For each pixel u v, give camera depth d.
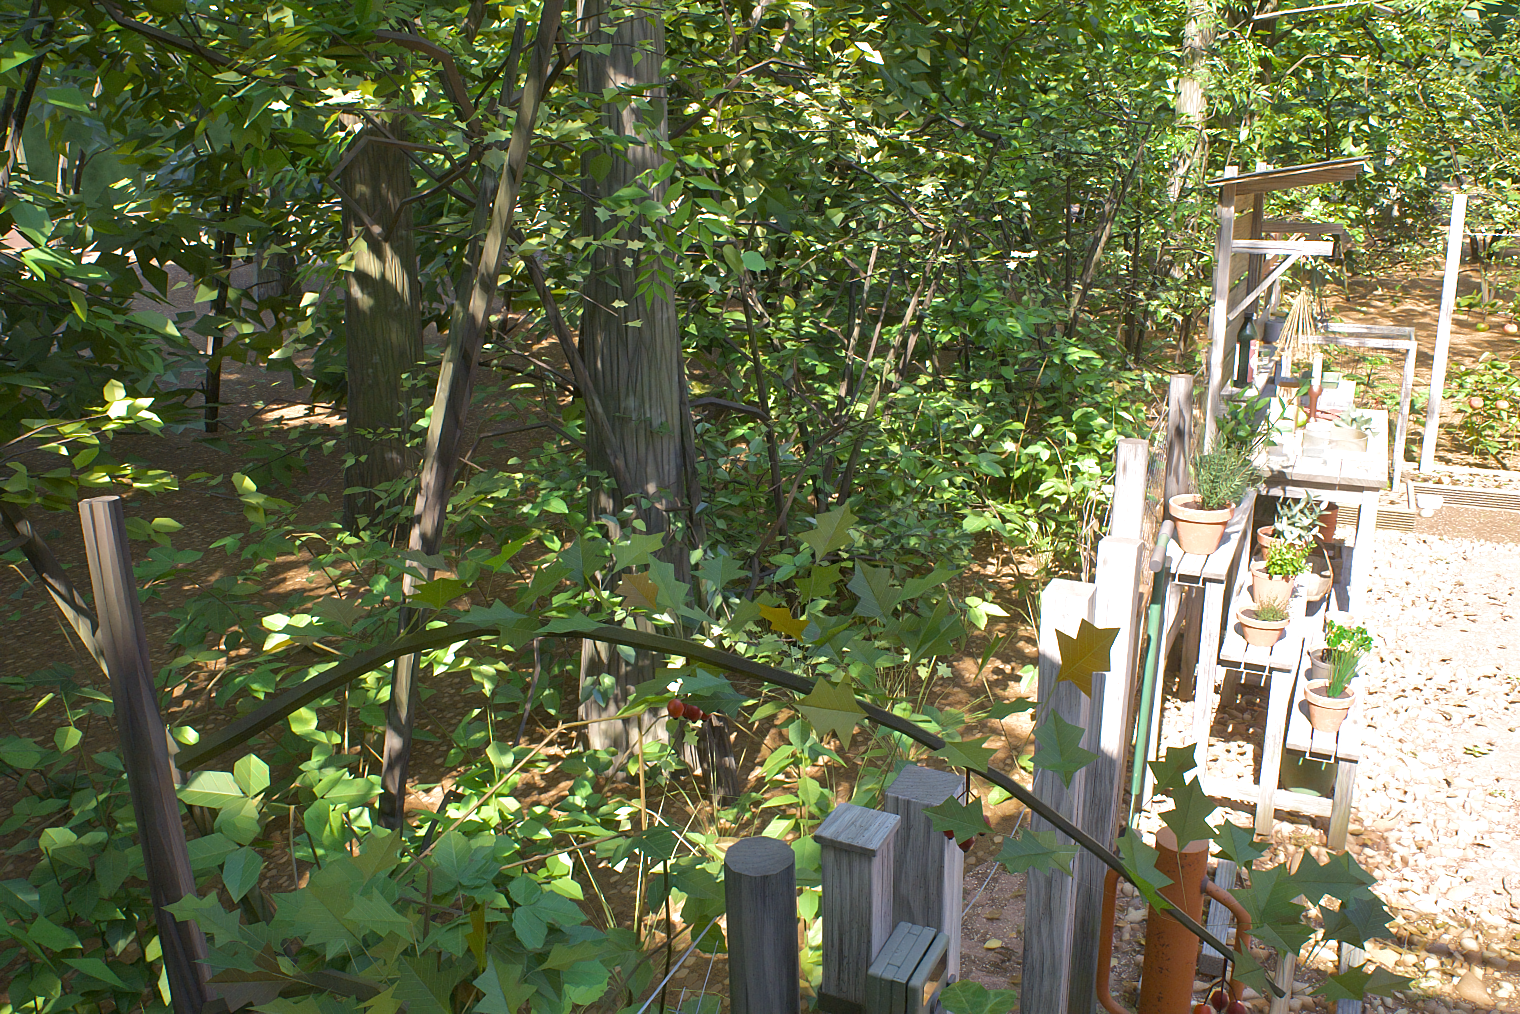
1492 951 2.695
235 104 2.353
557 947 0.525
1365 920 0.541
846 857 1.237
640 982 1.399
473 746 2.682
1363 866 3.031
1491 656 4.262
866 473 4.321
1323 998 2.564
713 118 4.609
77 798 2.053
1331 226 4.444
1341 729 3.126
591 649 3.479
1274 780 3.139
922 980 1.227
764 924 1.310
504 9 4.968
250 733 0.670
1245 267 4.510
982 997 0.888
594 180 3.110
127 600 0.660
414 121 2.715
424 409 5.565
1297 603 3.412
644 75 3.030
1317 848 3.125
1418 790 3.409
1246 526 3.761
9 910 2.216
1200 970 2.655
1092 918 2.446
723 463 3.278
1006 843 0.529
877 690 3.515
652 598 0.607
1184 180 8.117
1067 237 6.706
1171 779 0.549
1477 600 4.794
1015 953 2.747
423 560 0.640
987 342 5.201
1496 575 5.066
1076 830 0.550
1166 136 7.822
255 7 2.424
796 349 3.787
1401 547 5.465
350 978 0.571
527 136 1.495
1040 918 2.098
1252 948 2.761
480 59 5.026
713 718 3.377
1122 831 3.116
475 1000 1.100
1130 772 3.542
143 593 2.977
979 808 0.560
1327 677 3.274
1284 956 0.548
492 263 1.572
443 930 0.996
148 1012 2.187
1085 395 6.033
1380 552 5.442
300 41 1.936
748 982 1.336
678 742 3.484
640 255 3.146
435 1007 0.482
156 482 1.684
